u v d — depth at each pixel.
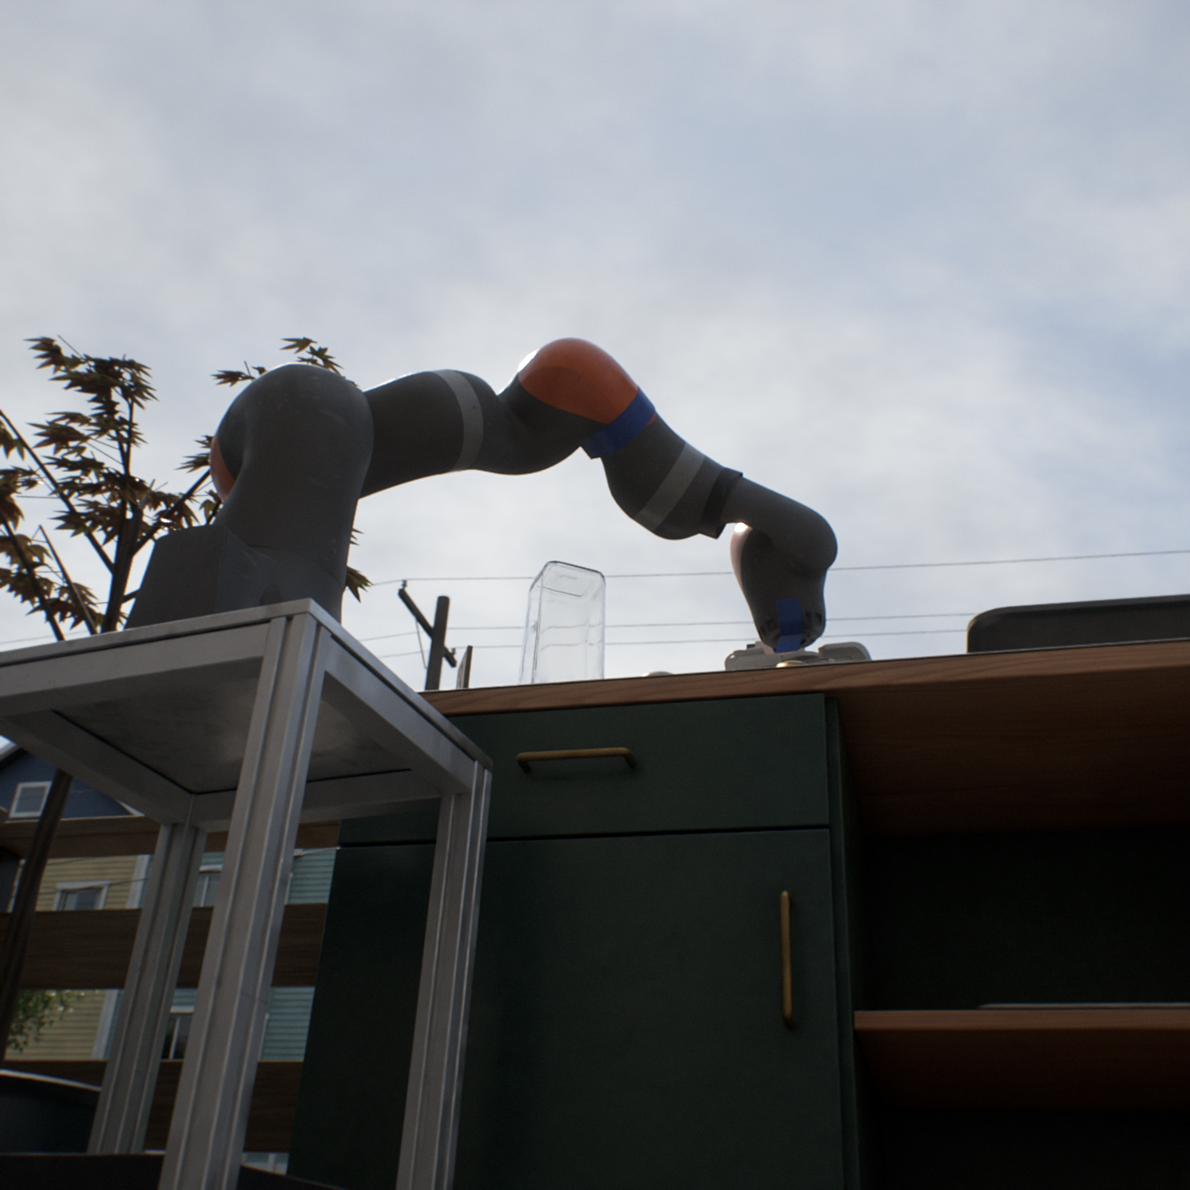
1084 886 1.833
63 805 1.972
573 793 1.546
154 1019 1.457
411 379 1.662
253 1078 0.998
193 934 2.261
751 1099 1.325
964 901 1.865
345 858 1.580
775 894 1.424
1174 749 1.622
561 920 1.471
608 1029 1.397
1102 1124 1.682
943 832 1.912
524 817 1.546
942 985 1.816
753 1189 1.284
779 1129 1.305
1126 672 1.454
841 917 1.412
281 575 1.385
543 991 1.436
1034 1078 1.524
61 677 1.246
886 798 1.810
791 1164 1.286
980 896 1.863
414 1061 1.288
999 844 1.892
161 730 1.409
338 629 1.204
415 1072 1.282
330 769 1.479
